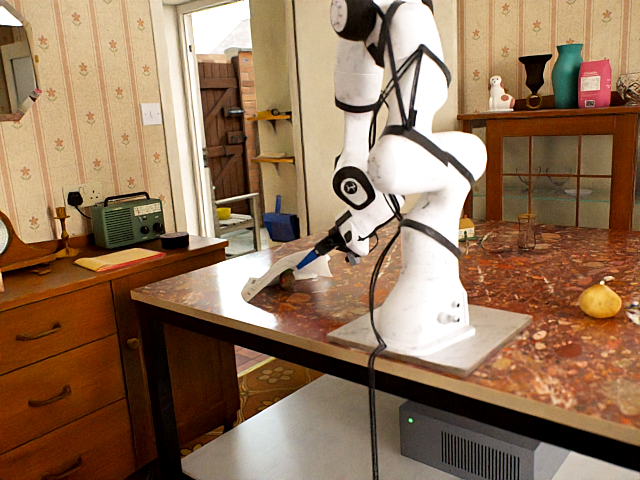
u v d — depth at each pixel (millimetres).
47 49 1982
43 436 1623
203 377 2059
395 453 1763
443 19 2445
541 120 2120
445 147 1072
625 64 2198
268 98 3398
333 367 1177
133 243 2078
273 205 3554
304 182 3145
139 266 1797
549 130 2109
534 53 2400
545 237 1929
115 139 2209
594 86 2022
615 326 1158
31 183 1981
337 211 2999
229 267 1800
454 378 982
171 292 1576
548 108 2372
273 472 1707
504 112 2191
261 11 3295
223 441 1887
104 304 1731
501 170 2259
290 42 3002
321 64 2869
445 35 2454
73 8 2038
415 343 1066
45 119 1998
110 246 2011
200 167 4268
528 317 1195
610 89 2030
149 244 2075
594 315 1194
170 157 2392
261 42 3343
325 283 1570
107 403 1770
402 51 1058
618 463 839
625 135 1955
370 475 1665
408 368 1040
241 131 6308
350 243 1376
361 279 1586
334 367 1175
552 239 1896
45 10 1965
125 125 2236
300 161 3126
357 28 1110
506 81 2497
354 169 1350
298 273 1604
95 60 2118
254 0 3312
